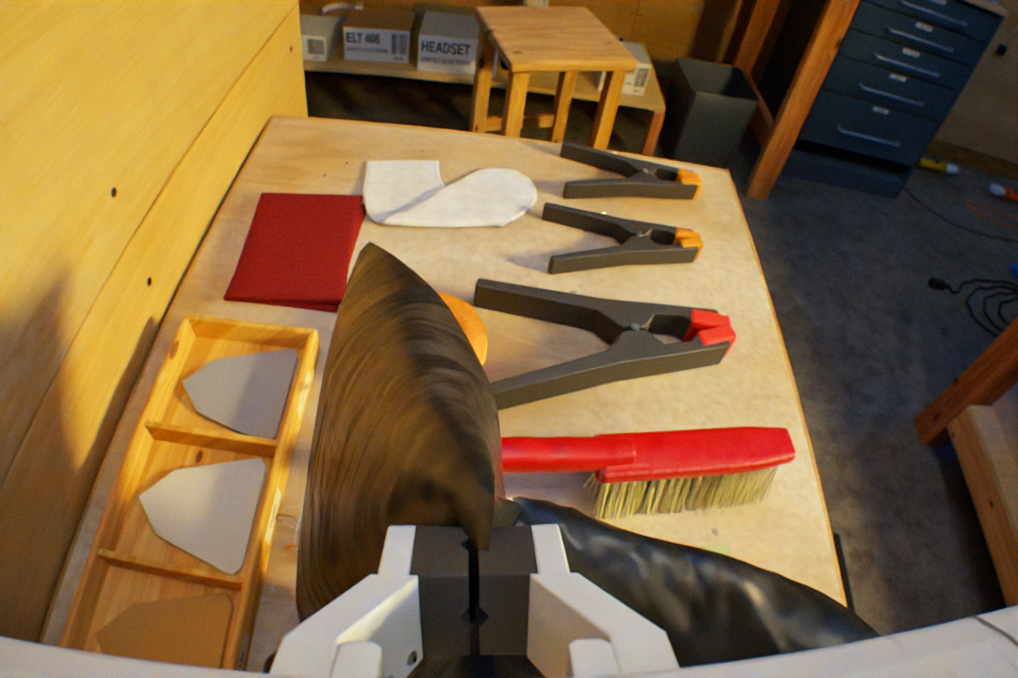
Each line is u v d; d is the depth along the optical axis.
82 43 0.345
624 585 0.114
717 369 0.566
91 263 0.403
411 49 2.019
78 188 0.373
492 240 0.637
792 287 1.915
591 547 0.116
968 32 1.777
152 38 0.433
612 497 0.449
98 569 0.359
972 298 2.035
